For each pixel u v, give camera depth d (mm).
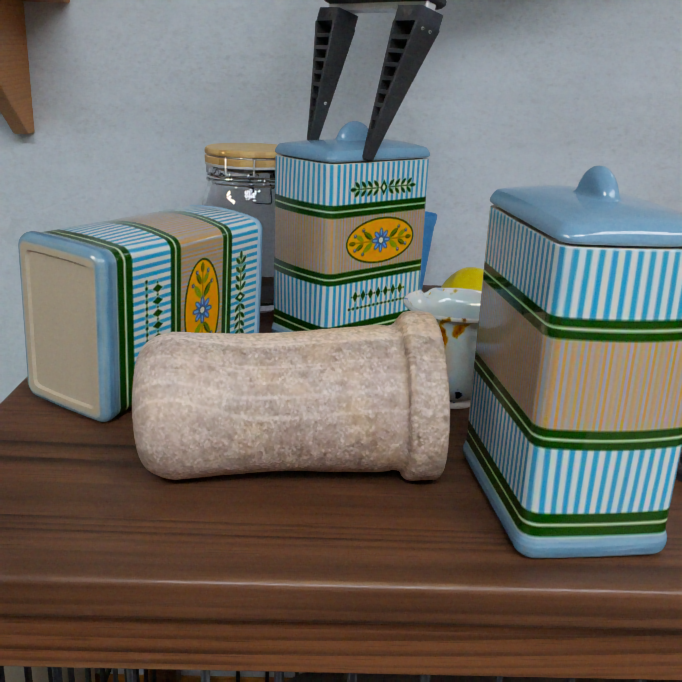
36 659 429
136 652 428
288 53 880
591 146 918
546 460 395
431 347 446
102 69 882
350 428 443
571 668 436
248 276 647
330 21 703
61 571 391
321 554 413
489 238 467
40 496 457
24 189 924
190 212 633
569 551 412
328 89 712
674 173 930
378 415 442
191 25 869
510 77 892
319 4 864
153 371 440
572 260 362
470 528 442
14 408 569
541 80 894
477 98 899
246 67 884
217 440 440
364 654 431
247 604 393
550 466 396
